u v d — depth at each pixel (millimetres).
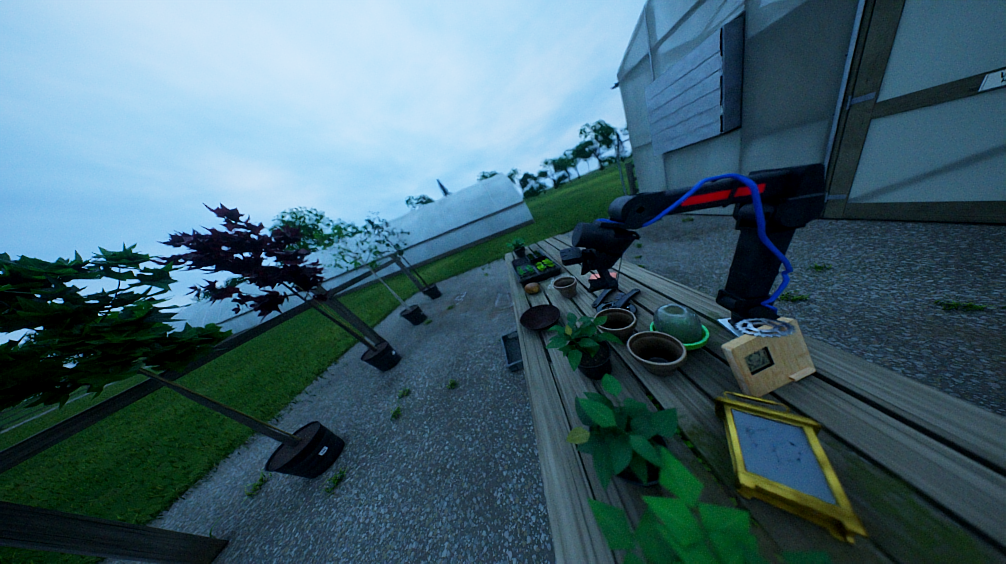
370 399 1852
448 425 1315
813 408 345
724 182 325
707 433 364
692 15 1945
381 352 2125
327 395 2184
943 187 1282
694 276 1756
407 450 1261
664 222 3169
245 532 1167
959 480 246
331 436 1434
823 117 1554
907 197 1409
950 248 1165
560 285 987
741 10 1659
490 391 1439
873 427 305
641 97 2852
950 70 1111
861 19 1253
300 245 25876
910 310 967
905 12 1140
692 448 633
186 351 1103
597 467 285
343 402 1962
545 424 479
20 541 788
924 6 1093
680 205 345
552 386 563
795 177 306
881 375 351
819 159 1673
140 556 950
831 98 1481
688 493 210
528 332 824
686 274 1820
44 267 811
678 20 2060
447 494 976
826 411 336
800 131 1691
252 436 2003
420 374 1918
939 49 1110
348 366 2638
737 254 420
